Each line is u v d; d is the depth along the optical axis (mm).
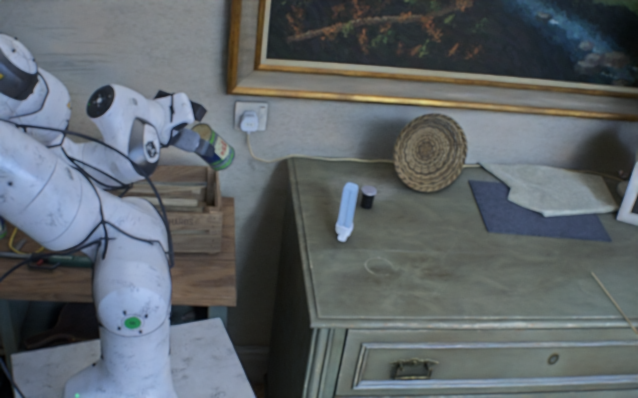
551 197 1870
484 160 2080
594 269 1640
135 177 1266
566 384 1604
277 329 2113
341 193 1799
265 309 2328
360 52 1830
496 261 1626
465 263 1607
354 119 1962
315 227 1661
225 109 1906
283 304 1979
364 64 1850
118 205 998
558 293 1549
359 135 1992
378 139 2005
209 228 1757
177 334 1382
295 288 1732
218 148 1531
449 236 1691
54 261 1692
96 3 1707
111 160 1249
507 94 1925
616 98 1966
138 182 2008
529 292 1541
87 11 1716
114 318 928
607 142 2087
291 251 1842
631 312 1517
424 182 1846
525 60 1886
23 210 885
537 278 1587
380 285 1508
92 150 1272
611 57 1904
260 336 2396
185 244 1774
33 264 1695
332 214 1715
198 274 1739
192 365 1318
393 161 1957
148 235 1019
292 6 1743
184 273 1736
